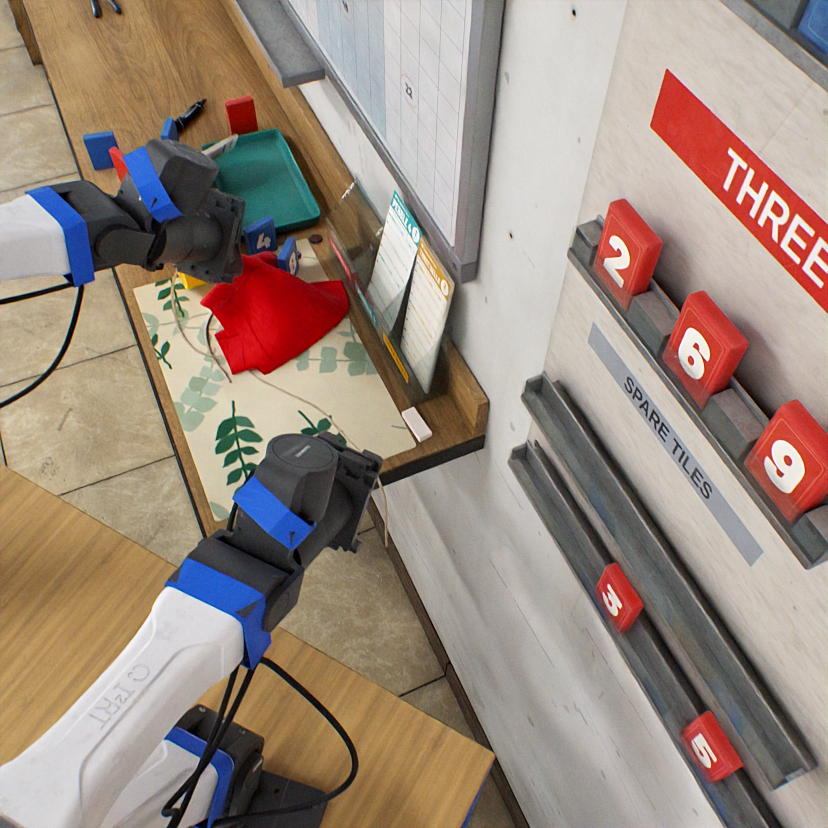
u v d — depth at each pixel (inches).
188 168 31.83
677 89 18.96
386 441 40.77
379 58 35.32
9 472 40.85
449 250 34.98
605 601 29.65
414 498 61.84
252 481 25.01
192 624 22.77
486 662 58.20
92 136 49.61
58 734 19.92
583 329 27.18
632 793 39.22
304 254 47.76
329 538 28.61
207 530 37.91
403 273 41.03
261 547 25.87
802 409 17.23
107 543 38.84
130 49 58.69
